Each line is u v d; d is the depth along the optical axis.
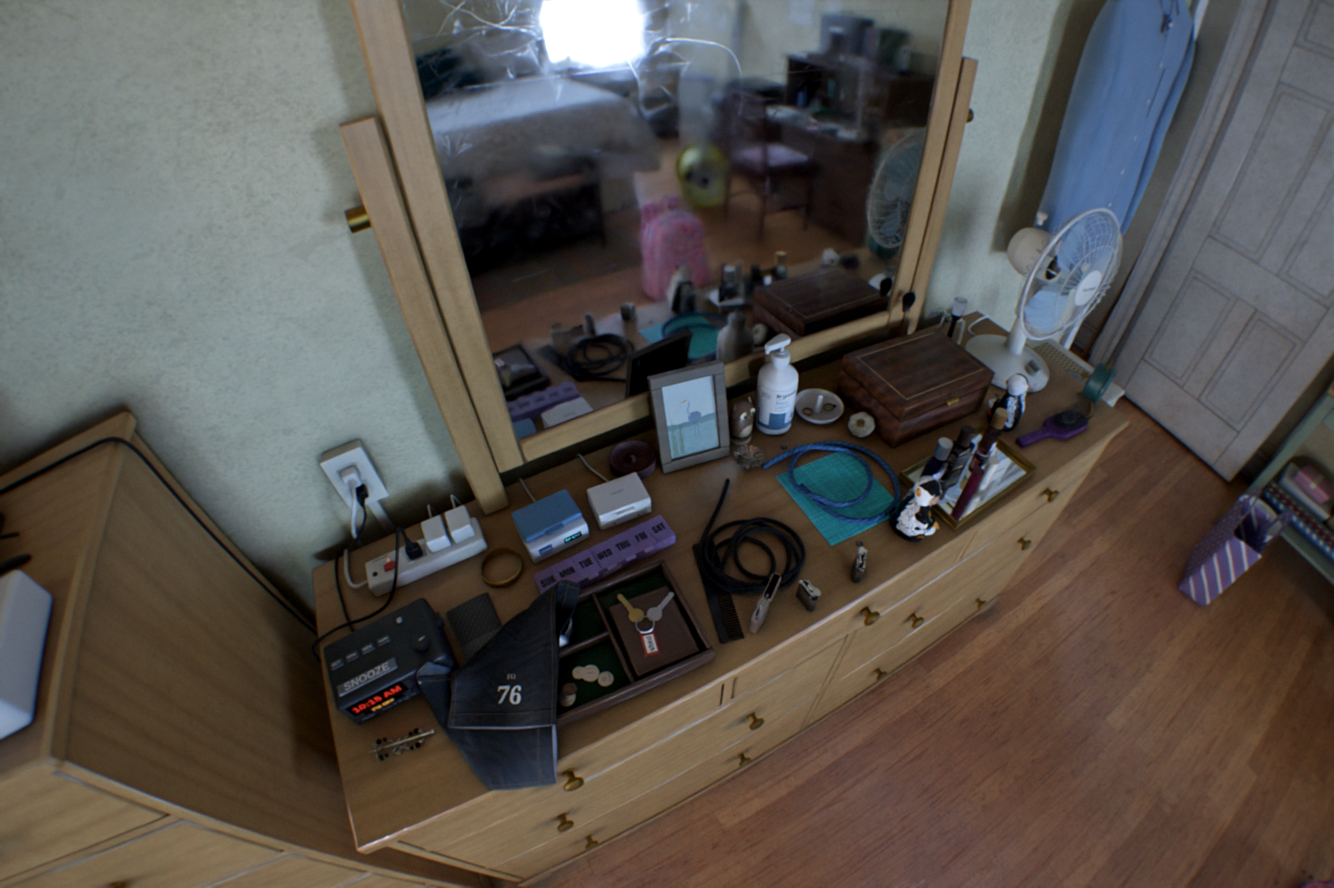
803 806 1.329
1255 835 1.098
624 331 0.836
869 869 1.213
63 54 0.309
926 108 0.792
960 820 1.270
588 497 0.916
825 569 0.844
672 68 0.588
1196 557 1.672
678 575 0.845
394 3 0.405
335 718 0.694
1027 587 1.722
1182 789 1.229
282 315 0.620
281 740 0.658
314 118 0.494
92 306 0.472
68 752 0.303
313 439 0.758
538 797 0.764
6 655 0.279
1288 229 1.410
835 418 1.040
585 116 0.586
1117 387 1.456
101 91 0.352
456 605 0.816
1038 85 0.945
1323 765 1.176
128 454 0.534
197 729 0.489
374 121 0.471
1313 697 1.328
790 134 0.726
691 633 0.755
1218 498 1.941
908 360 1.027
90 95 0.347
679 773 1.069
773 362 0.941
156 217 0.462
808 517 0.910
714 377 0.909
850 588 0.820
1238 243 1.613
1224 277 1.719
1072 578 1.733
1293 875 0.997
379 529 0.936
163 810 0.394
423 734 0.678
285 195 0.531
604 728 0.693
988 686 1.509
